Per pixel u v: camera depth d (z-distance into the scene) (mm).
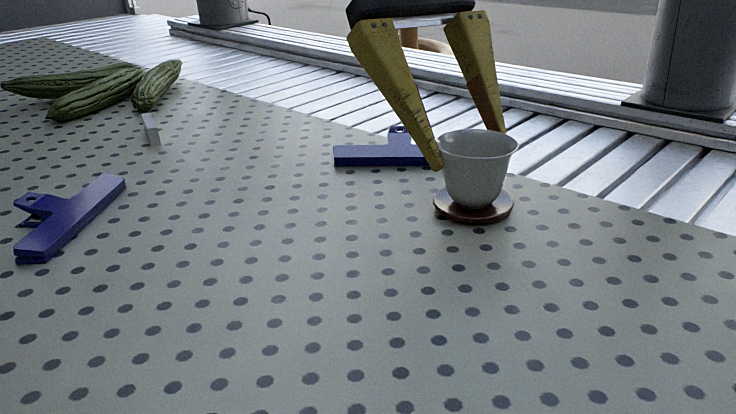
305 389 338
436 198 526
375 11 487
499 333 375
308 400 330
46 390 346
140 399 336
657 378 337
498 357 355
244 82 932
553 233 482
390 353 362
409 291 418
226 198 561
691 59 608
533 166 612
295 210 534
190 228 511
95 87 804
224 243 486
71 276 451
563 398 325
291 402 329
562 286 417
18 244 465
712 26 588
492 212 502
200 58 1084
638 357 352
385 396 331
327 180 589
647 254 450
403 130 645
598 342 364
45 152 682
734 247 455
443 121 746
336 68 968
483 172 478
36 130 751
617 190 549
